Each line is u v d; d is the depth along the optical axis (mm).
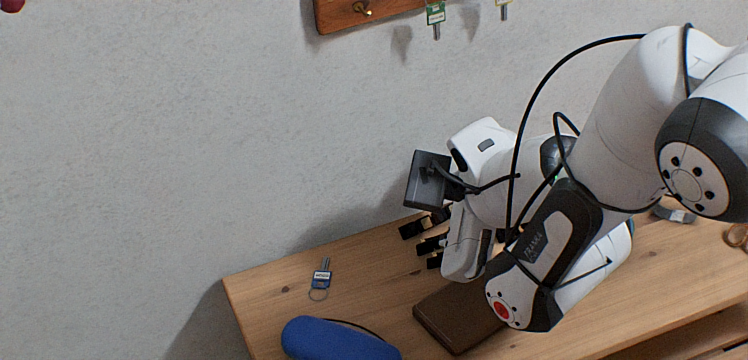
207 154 1363
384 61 1374
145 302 1486
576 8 1436
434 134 1486
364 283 1457
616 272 1437
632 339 1360
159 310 1505
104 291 1445
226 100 1321
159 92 1278
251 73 1310
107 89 1248
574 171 1032
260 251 1505
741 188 803
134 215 1381
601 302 1402
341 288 1453
